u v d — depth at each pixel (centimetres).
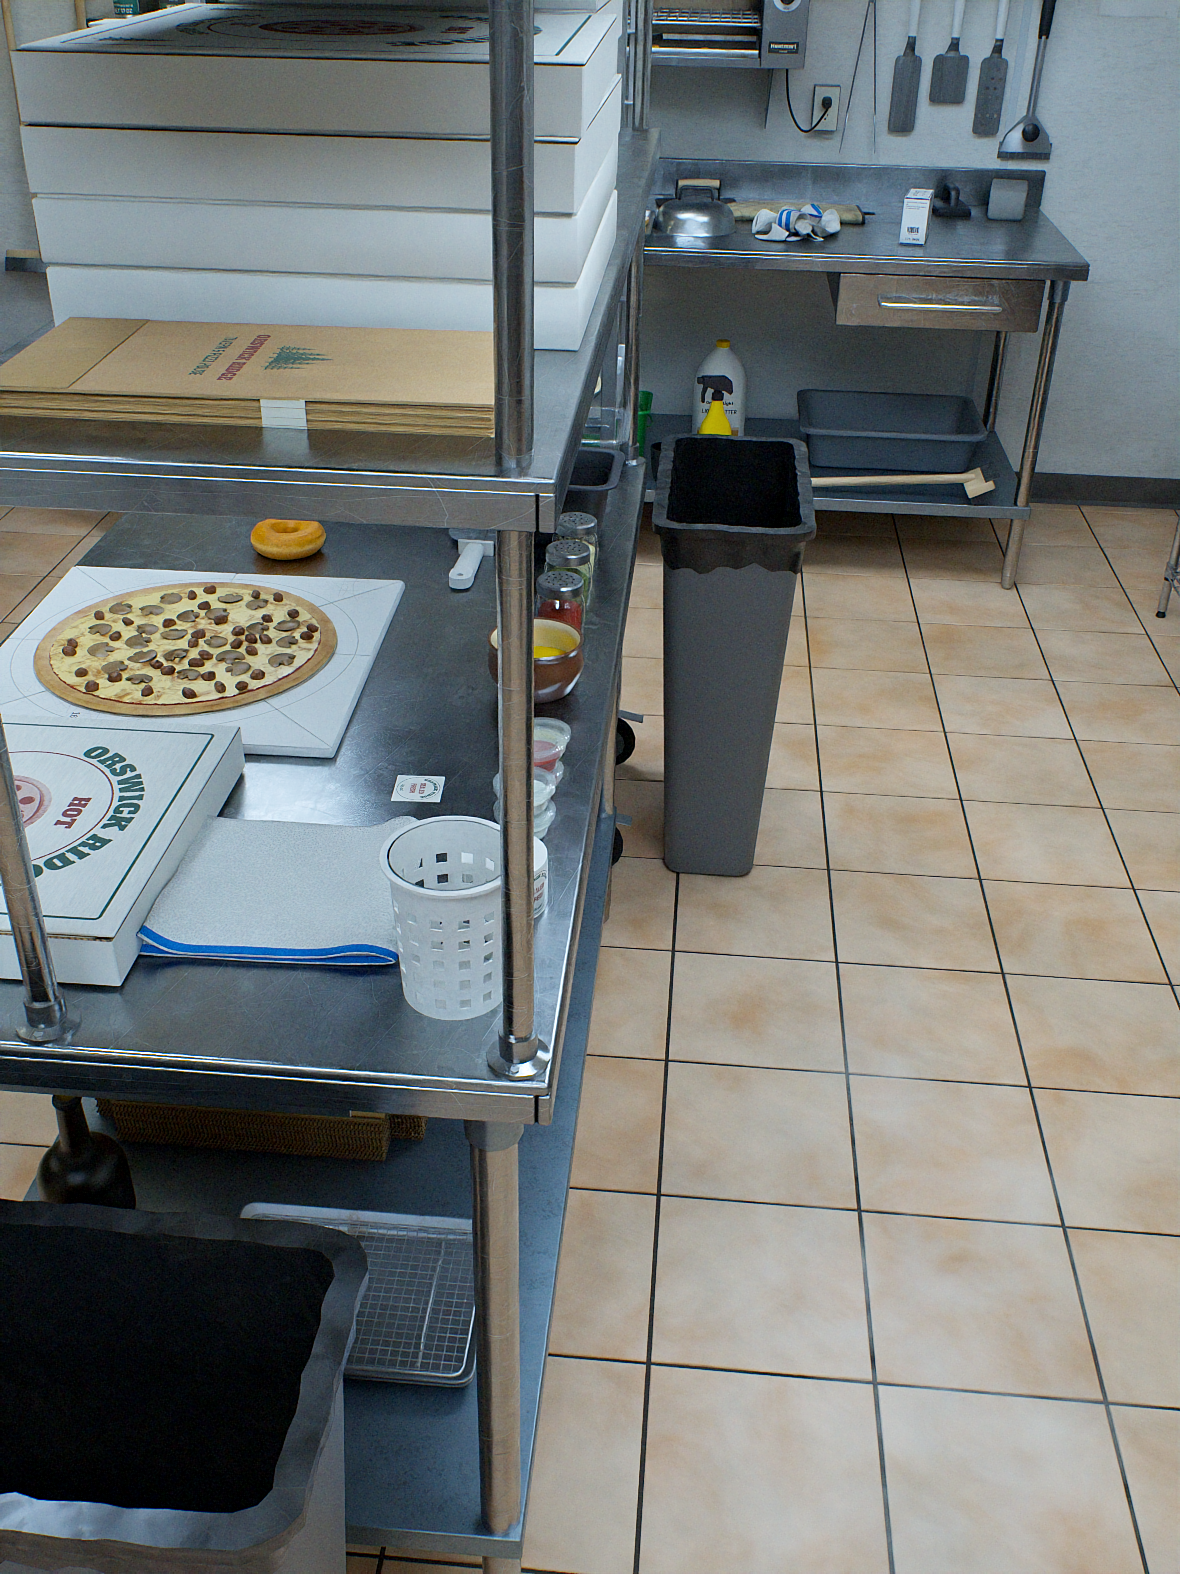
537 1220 192.5
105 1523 102.3
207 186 113.4
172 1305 127.4
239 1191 195.8
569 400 106.4
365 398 99.0
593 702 173.3
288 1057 120.9
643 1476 189.7
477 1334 141.3
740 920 290.2
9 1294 128.7
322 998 127.2
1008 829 319.6
